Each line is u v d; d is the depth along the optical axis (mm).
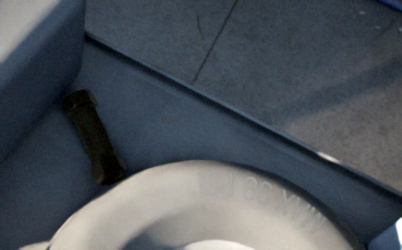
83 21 509
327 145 1471
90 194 544
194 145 581
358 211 581
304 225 474
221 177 479
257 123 587
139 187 466
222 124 595
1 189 533
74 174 549
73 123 570
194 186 472
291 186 491
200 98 596
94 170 525
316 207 484
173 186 469
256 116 1472
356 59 1592
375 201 588
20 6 461
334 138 1483
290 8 1625
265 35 1575
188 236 468
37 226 525
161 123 585
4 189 533
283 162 589
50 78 511
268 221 473
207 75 1497
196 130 588
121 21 1521
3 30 450
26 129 529
